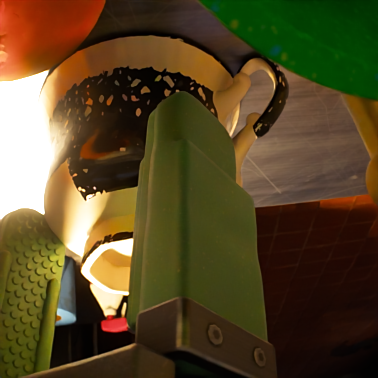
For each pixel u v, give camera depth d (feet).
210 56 0.582
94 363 0.246
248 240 0.384
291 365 12.799
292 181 0.835
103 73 0.540
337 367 14.169
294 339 10.726
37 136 0.670
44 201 0.528
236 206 0.390
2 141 0.667
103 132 0.486
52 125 0.581
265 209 6.057
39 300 0.527
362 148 0.783
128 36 0.544
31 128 0.656
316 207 6.169
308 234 6.733
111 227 0.479
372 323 10.823
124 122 0.490
